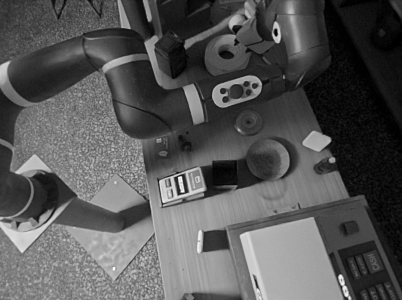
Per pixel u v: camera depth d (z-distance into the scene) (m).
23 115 2.103
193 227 0.838
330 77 2.046
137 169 1.886
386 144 1.835
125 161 1.917
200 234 0.734
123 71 0.519
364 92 1.979
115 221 1.575
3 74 0.582
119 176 1.864
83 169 1.916
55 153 1.966
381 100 1.914
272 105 0.966
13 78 0.576
